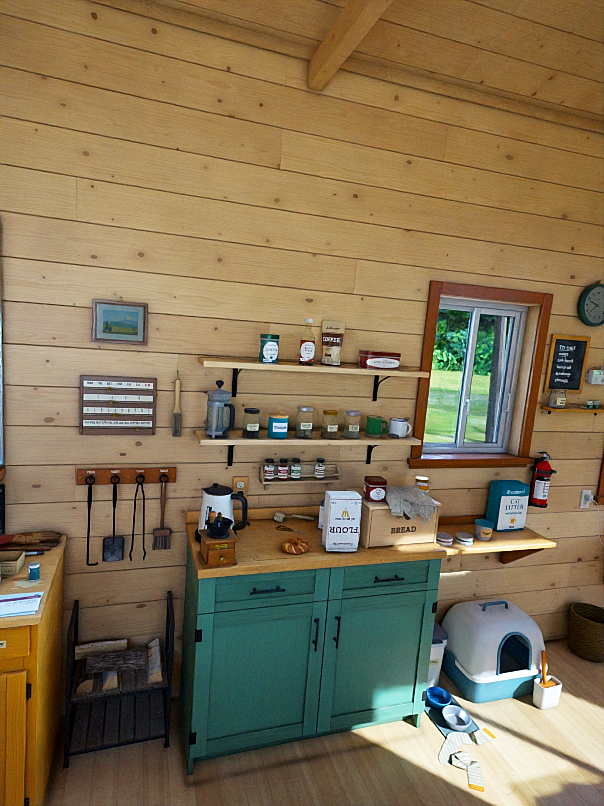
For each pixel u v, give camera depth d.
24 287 1.983
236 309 2.251
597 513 3.153
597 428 3.036
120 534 2.259
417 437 2.636
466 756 2.260
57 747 2.159
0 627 1.562
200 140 2.090
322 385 2.441
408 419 2.622
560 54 2.230
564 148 2.638
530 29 2.102
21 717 1.640
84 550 2.222
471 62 2.254
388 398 2.567
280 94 2.158
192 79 2.045
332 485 2.549
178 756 2.152
